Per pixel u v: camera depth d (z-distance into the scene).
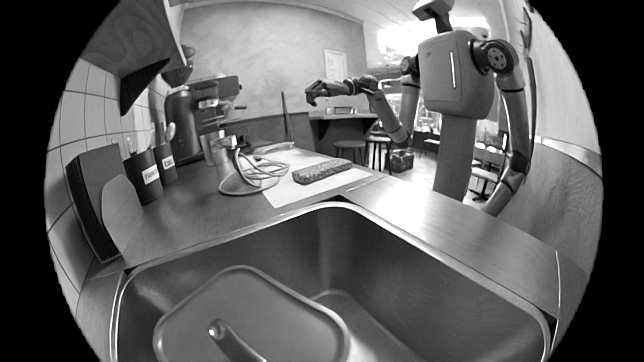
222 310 0.084
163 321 0.059
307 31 1.273
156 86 0.449
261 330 0.076
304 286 0.241
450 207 0.187
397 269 0.161
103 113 0.118
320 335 0.074
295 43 1.279
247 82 1.220
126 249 0.121
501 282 0.074
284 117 1.537
